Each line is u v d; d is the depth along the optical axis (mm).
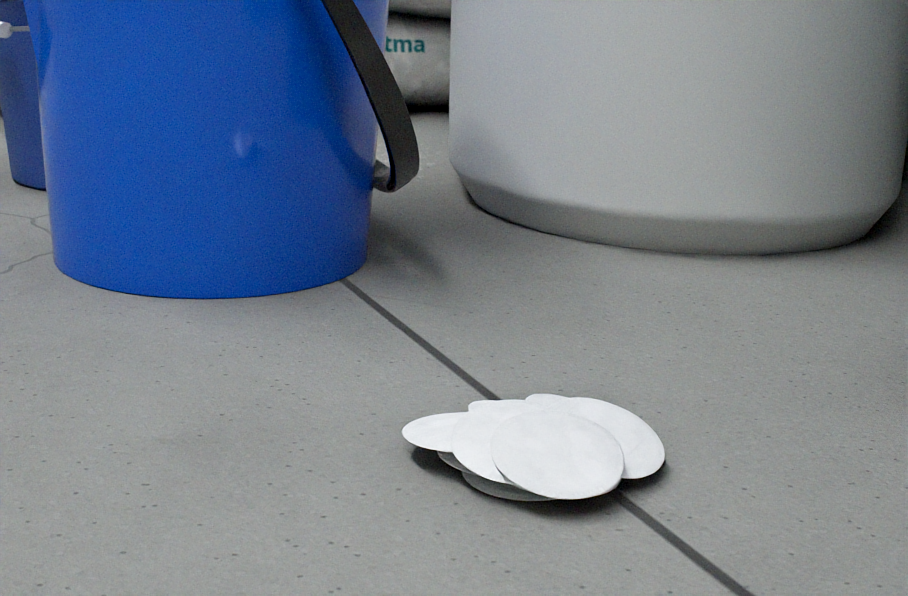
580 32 943
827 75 939
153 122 786
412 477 588
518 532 541
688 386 713
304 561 509
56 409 642
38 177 1085
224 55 775
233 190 804
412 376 710
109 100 788
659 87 933
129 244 815
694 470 607
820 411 684
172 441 613
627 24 926
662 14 918
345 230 868
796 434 653
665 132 941
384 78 780
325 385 692
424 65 1487
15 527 521
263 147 802
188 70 775
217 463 592
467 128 1054
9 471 571
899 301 886
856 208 994
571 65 954
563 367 734
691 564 520
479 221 1048
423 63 1485
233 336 759
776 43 920
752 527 553
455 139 1084
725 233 966
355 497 566
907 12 980
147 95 781
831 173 968
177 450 603
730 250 981
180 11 763
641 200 959
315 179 831
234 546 518
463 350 754
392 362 730
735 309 852
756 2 909
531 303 846
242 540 523
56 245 865
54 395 659
